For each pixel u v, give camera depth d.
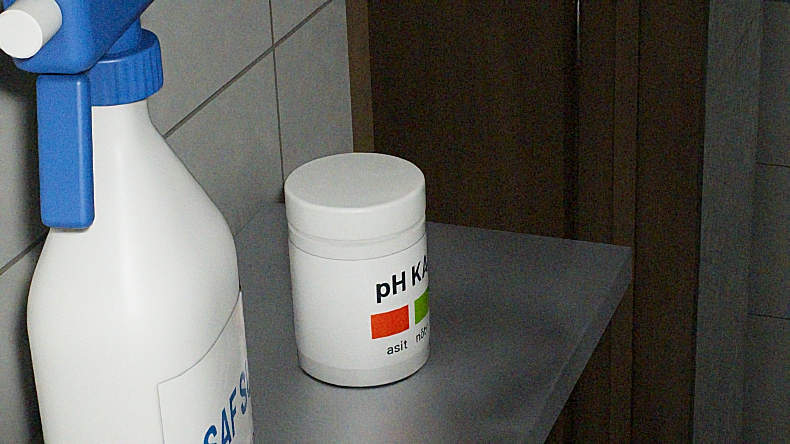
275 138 0.958
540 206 2.212
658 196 2.200
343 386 0.781
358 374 0.775
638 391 2.330
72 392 0.559
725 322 2.516
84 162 0.519
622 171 2.190
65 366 0.555
